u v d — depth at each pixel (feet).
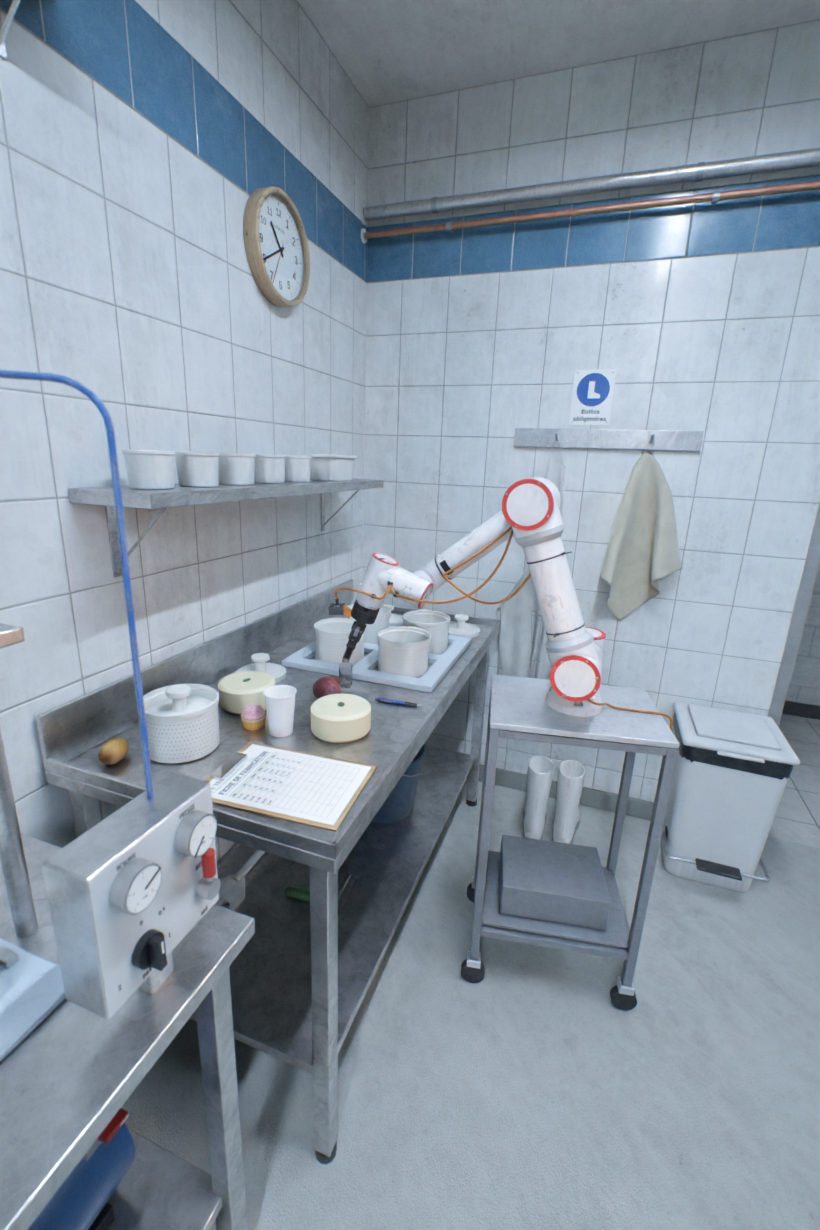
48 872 1.965
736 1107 4.381
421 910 6.189
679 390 6.484
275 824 3.172
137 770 3.832
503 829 7.603
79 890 1.925
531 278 6.733
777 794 6.118
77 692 3.994
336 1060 3.779
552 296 6.702
